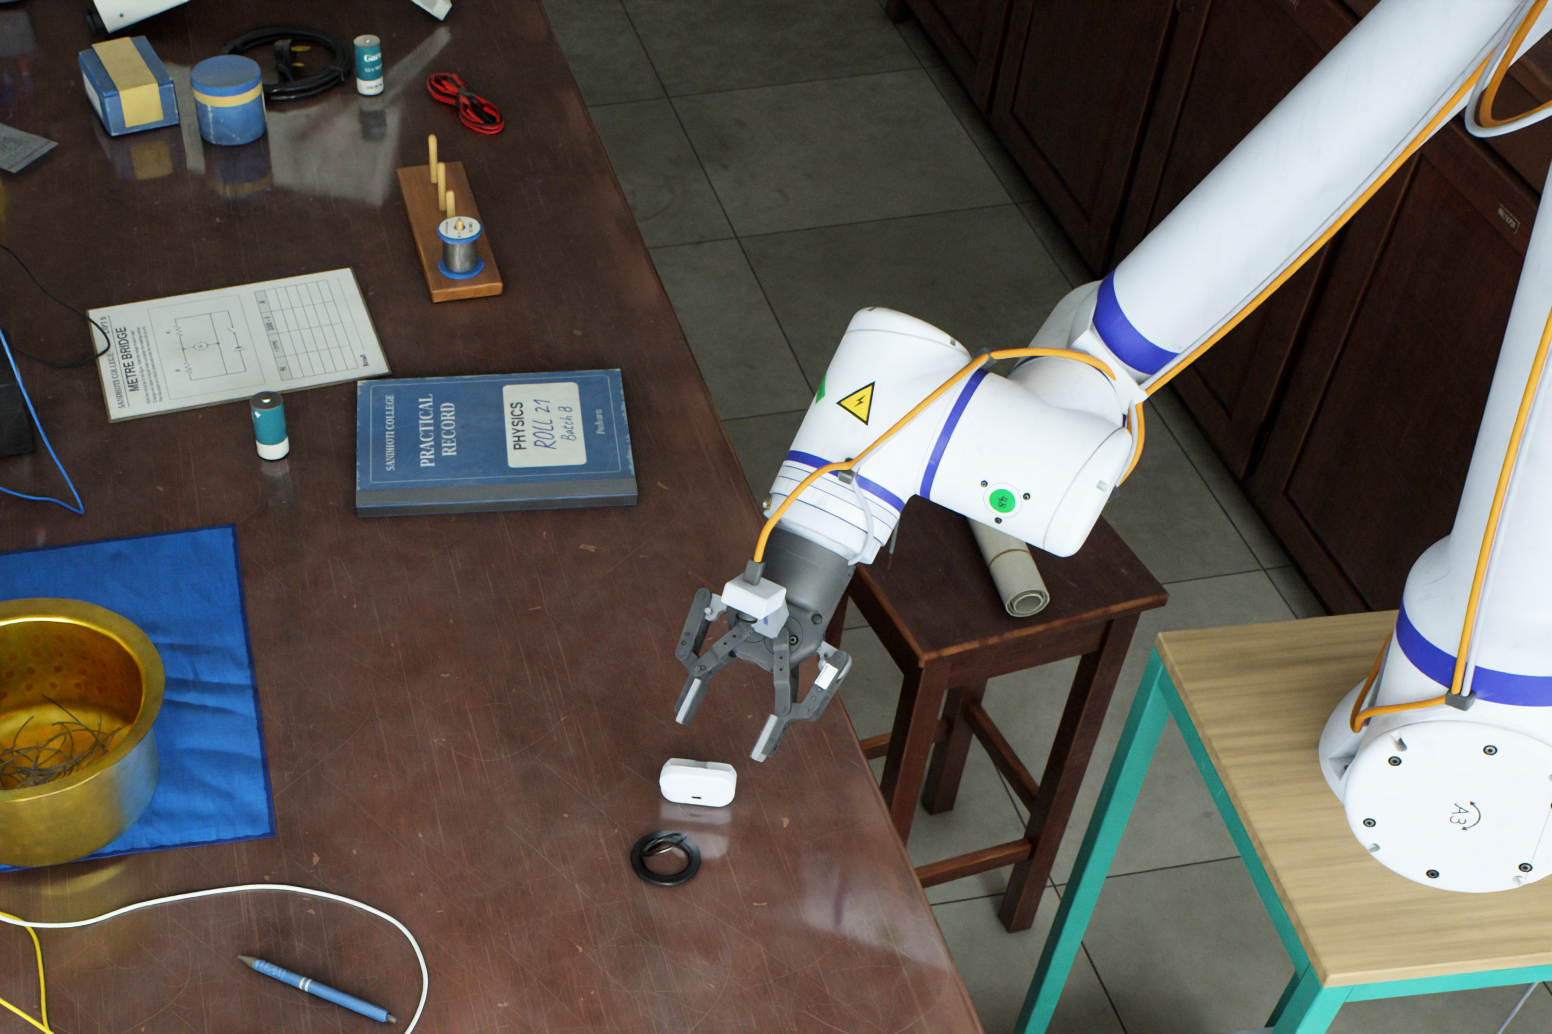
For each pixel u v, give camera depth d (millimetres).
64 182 2118
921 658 1990
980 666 2068
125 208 2080
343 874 1456
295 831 1485
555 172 2103
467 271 1945
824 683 1382
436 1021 1364
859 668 2873
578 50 4132
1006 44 3584
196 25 2348
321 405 1840
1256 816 1525
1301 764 1560
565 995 1376
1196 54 2927
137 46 2202
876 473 1332
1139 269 1292
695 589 1654
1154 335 1306
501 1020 1363
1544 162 2220
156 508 1746
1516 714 1184
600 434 1777
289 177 2112
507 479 1738
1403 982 1442
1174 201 3054
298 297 1955
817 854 1455
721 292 3524
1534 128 2228
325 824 1489
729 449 1778
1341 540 2736
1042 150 3508
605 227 2028
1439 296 2428
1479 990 2458
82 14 2375
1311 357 2740
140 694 1492
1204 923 2541
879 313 1319
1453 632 1178
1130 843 2635
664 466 1764
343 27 2334
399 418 1801
